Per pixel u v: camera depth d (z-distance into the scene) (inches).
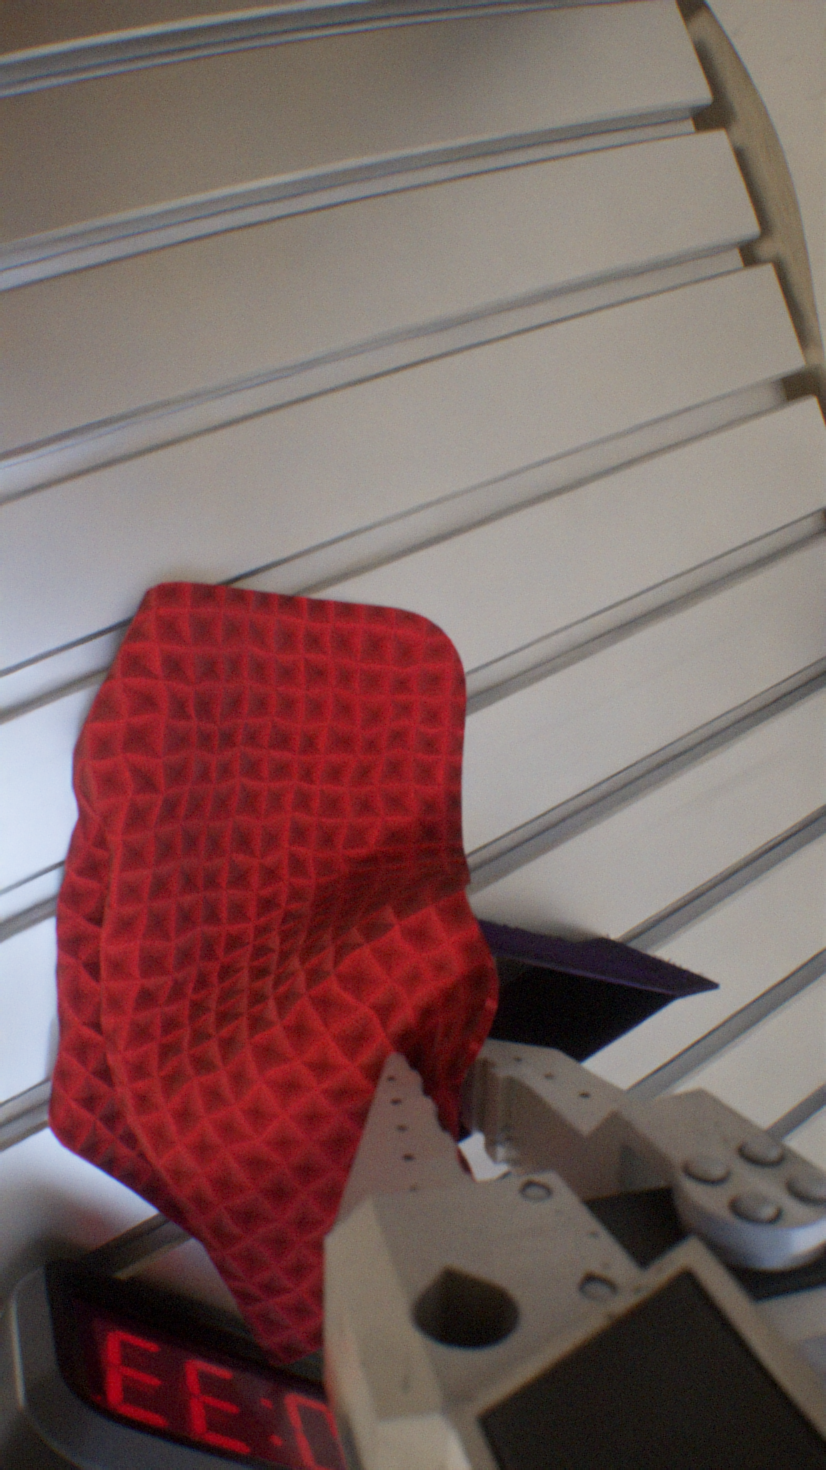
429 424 10.00
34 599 8.51
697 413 11.97
